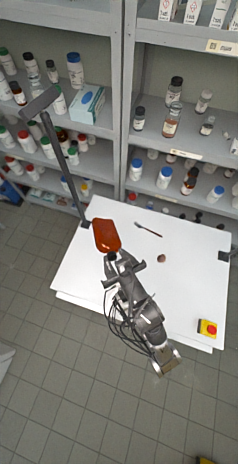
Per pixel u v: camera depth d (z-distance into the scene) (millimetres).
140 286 471
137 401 1369
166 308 888
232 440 1283
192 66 831
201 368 1457
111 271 520
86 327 1576
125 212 1117
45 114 456
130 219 1096
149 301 466
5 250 1869
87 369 1451
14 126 1407
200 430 1304
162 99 965
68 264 978
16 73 1066
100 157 1273
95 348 1511
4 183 1901
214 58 784
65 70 1026
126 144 868
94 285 932
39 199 1981
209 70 824
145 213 1114
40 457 1243
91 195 1572
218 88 871
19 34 943
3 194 1916
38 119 915
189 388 1404
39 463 1231
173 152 826
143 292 458
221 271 966
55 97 449
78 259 990
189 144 822
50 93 439
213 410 1350
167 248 1019
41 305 1649
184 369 1454
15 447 1263
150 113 914
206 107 883
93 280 943
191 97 941
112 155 1282
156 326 423
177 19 531
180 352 1502
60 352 1498
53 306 1646
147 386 1407
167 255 1002
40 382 1415
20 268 1791
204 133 822
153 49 814
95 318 1606
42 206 2096
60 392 1390
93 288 926
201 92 907
